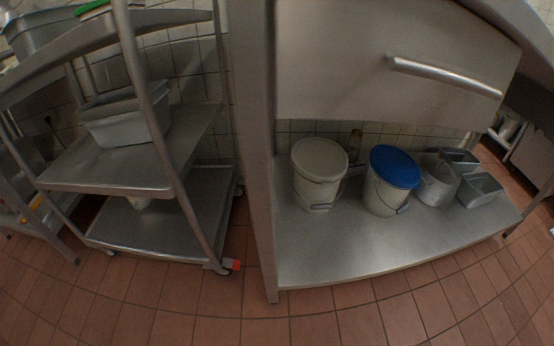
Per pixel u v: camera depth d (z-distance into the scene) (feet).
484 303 1.786
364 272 1.798
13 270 1.349
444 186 2.190
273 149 3.121
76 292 1.662
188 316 1.883
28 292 1.287
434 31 0.473
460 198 2.496
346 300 2.145
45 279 1.571
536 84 1.281
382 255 1.932
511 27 0.358
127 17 0.572
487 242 2.542
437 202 2.384
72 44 0.540
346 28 0.484
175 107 2.380
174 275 2.235
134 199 2.151
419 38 0.492
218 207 2.469
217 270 2.174
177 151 1.596
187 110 2.289
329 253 1.973
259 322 1.942
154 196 1.225
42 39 0.690
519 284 1.800
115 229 2.005
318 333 1.867
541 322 1.214
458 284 2.094
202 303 2.028
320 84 0.587
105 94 1.598
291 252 1.977
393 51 0.523
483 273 2.128
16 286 1.219
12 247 1.609
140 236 2.001
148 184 1.266
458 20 0.439
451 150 3.098
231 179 2.923
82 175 1.280
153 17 0.833
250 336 1.818
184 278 2.229
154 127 0.901
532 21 0.317
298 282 1.736
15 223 1.385
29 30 0.552
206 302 2.045
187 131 1.870
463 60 0.525
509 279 1.925
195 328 1.797
